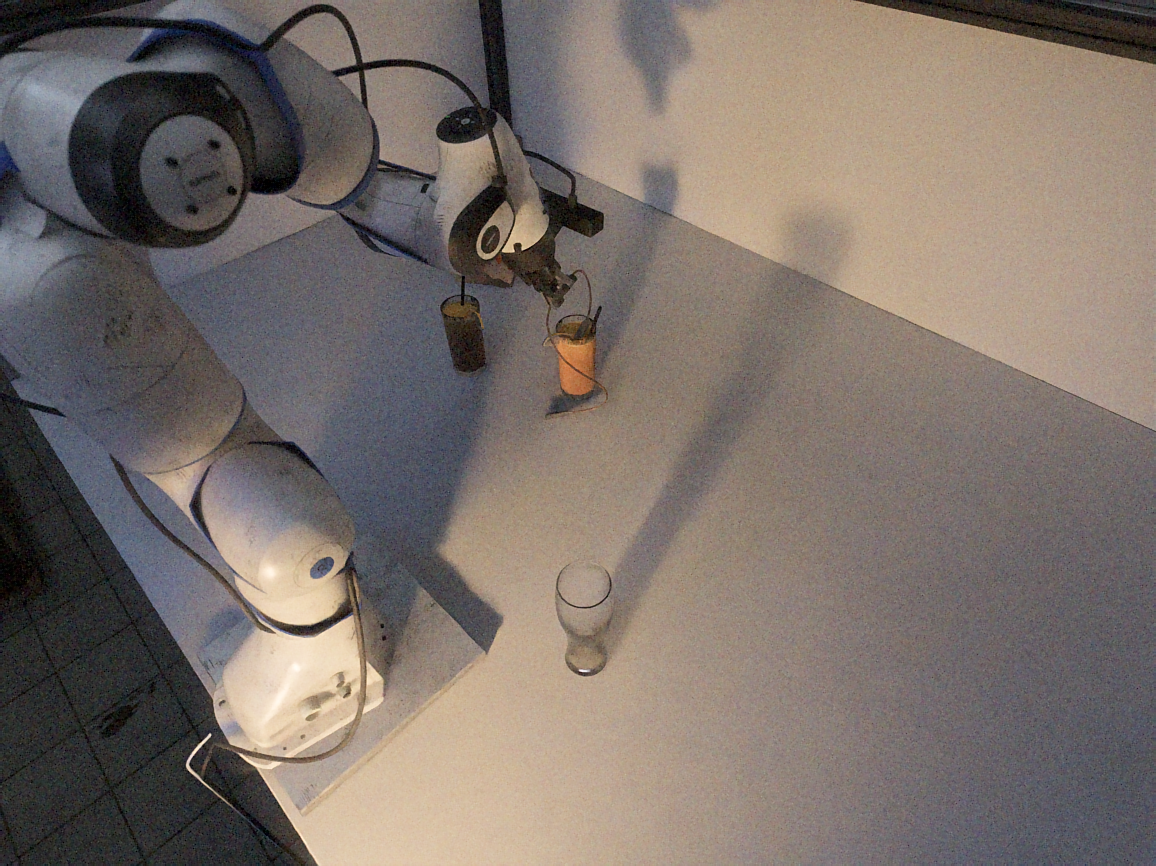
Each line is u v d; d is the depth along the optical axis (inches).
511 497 43.80
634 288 58.66
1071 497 42.49
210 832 63.71
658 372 51.38
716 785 31.98
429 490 44.39
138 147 15.80
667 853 30.17
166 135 16.13
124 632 77.81
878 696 34.55
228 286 60.69
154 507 44.12
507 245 35.47
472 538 41.76
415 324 56.20
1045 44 39.56
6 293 17.13
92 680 74.06
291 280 61.02
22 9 44.32
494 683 35.60
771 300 56.95
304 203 25.29
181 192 16.65
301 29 58.02
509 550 41.10
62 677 74.40
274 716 31.74
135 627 78.28
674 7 55.03
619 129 65.73
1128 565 39.16
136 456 21.38
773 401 48.94
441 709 34.77
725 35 53.17
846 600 38.20
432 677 35.25
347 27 25.45
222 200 17.64
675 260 61.34
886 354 51.98
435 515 43.02
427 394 50.51
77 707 72.10
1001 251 47.01
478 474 45.18
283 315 57.57
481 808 31.62
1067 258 44.38
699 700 34.68
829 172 52.90
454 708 34.78
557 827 31.00
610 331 54.83
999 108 42.79
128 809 65.26
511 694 35.18
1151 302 42.36
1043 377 49.37
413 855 30.42
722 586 39.03
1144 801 30.99
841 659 35.91
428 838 30.85
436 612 37.75
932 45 43.61
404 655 36.11
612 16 59.67
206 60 18.95
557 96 69.32
